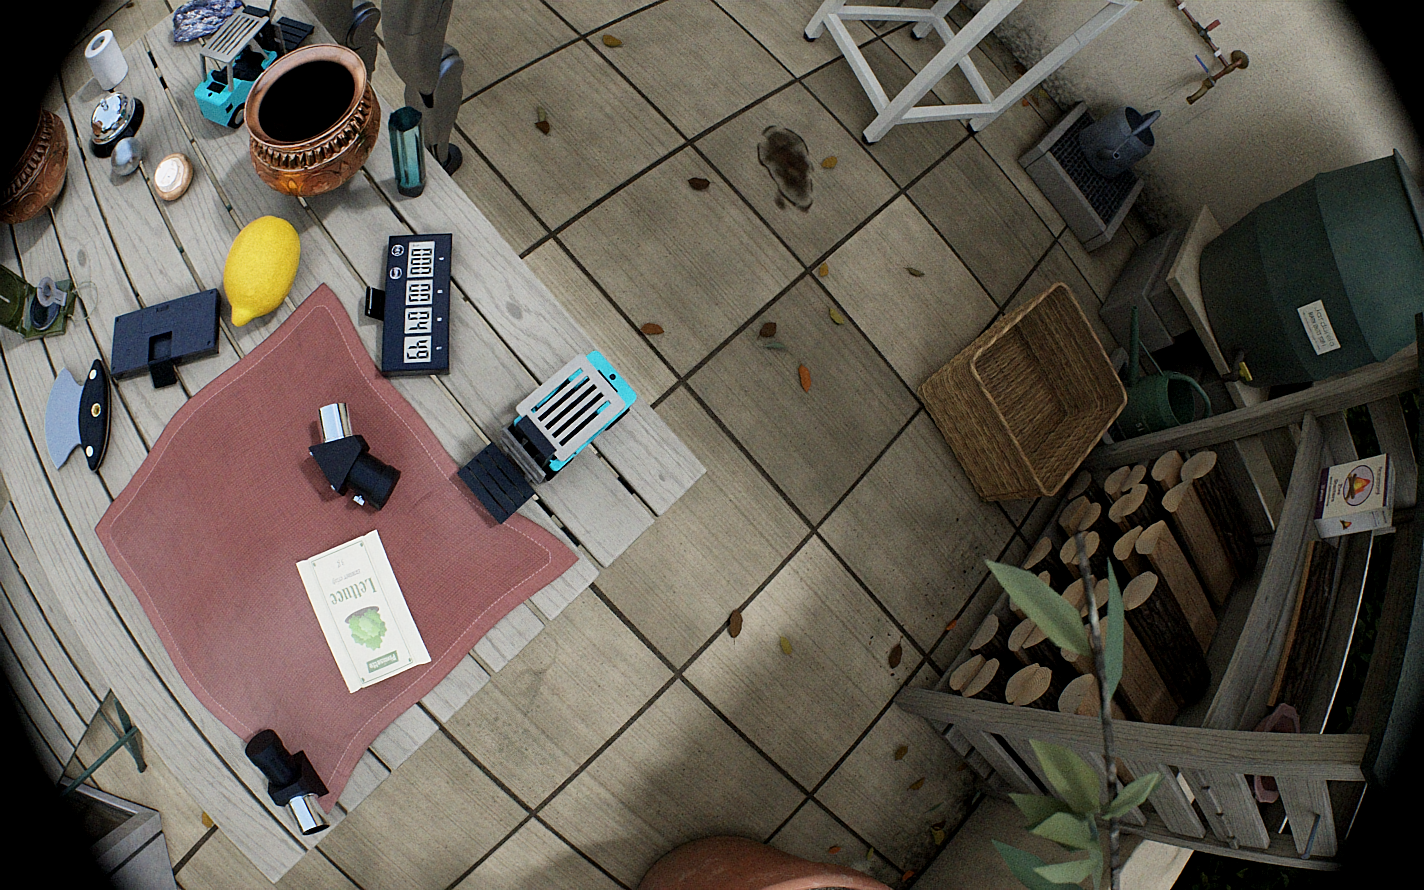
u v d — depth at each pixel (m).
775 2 1.736
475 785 1.139
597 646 1.273
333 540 0.523
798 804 1.333
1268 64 1.326
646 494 0.623
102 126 0.443
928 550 1.543
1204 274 1.585
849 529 1.487
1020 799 0.160
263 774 0.454
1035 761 1.127
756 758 1.326
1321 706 0.808
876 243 1.659
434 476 0.562
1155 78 1.708
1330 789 0.656
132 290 0.482
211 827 0.908
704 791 1.279
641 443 0.630
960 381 1.437
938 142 1.814
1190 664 1.074
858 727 1.410
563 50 1.487
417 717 0.518
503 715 1.189
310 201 0.562
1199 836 0.825
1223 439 1.229
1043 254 1.872
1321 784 0.511
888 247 1.669
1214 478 1.190
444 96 1.038
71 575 0.412
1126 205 1.930
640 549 1.337
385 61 1.332
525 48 1.454
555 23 1.494
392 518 0.542
